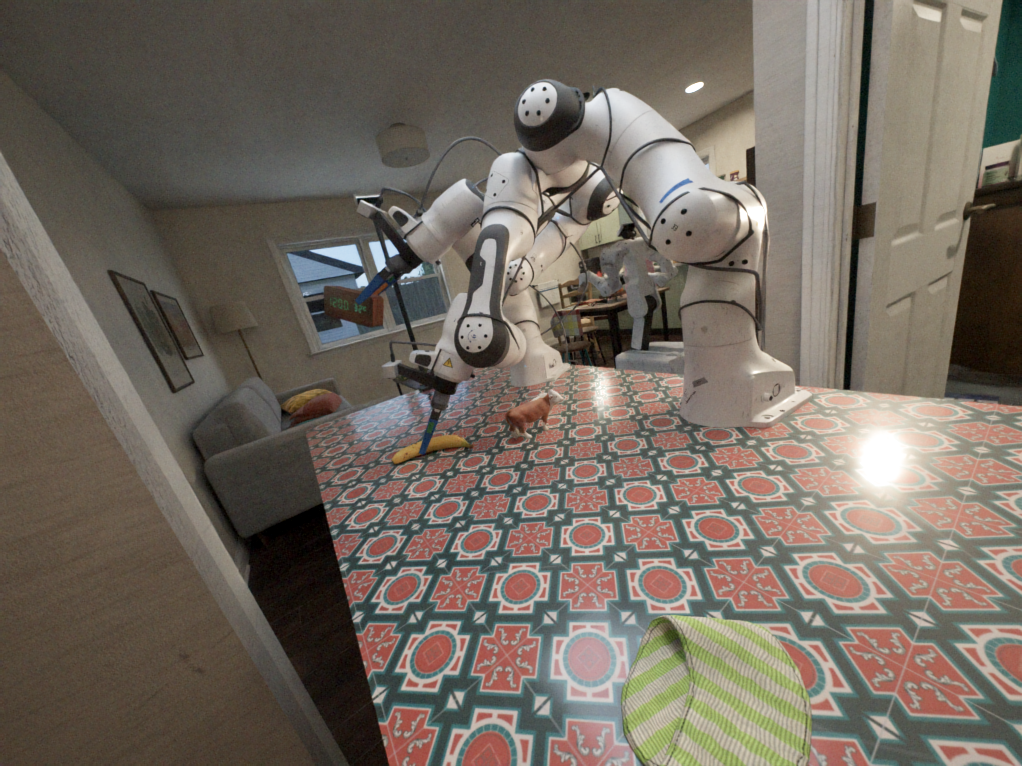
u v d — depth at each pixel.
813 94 0.872
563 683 0.281
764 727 0.227
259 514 1.886
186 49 1.600
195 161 2.531
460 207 0.701
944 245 1.223
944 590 0.284
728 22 2.351
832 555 0.334
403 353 4.567
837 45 0.818
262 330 3.717
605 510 0.465
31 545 0.350
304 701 0.594
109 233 1.943
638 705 0.253
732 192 0.486
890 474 0.414
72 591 0.369
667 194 0.502
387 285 0.814
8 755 0.359
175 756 0.436
